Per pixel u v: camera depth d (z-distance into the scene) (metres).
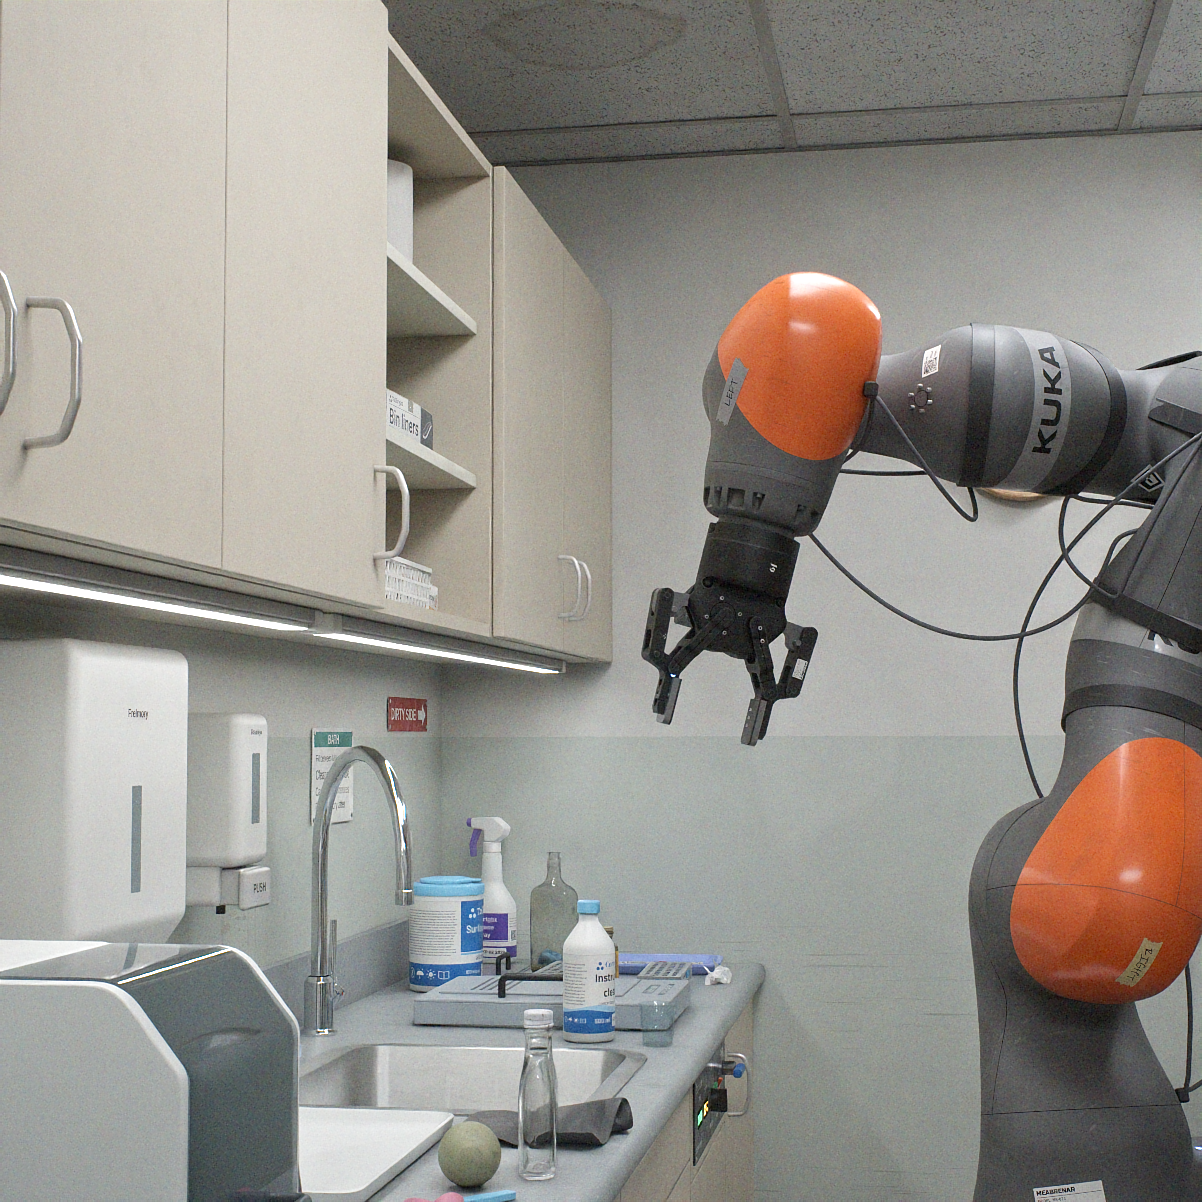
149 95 1.497
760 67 3.211
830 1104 3.532
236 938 2.598
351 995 3.040
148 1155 1.231
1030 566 3.534
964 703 3.538
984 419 1.550
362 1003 3.039
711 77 3.259
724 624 1.524
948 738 3.539
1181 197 3.532
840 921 3.550
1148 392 1.665
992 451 1.560
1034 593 3.530
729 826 3.596
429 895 3.161
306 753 2.900
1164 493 1.613
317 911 2.723
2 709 1.829
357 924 3.145
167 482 1.522
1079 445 1.572
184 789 2.079
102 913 1.869
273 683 2.758
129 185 1.457
